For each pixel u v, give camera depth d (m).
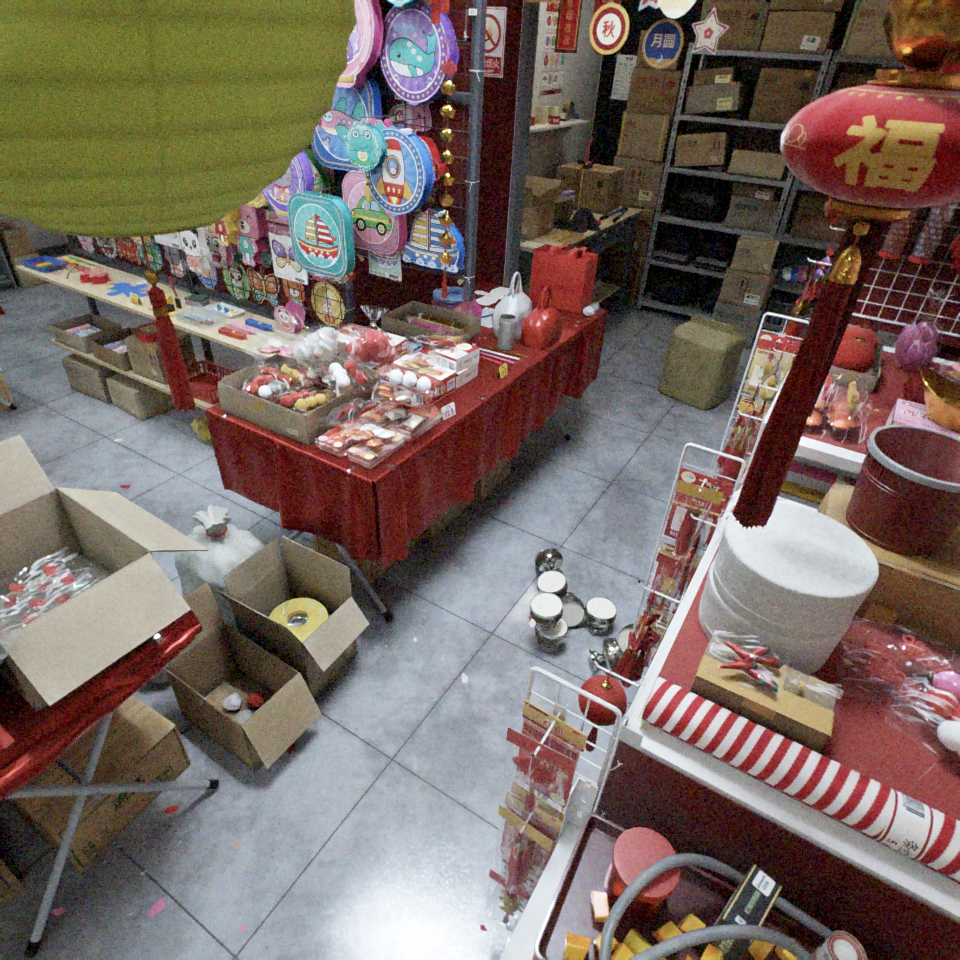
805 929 0.847
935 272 1.861
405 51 1.862
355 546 2.000
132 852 1.656
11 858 1.631
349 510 1.920
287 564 2.155
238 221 2.586
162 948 1.487
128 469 3.072
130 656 1.277
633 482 3.179
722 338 3.663
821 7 3.824
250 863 1.647
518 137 3.209
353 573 2.453
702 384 3.771
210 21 0.254
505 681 2.153
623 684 1.410
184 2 0.245
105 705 1.224
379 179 1.997
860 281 0.814
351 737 1.955
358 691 2.093
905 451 1.228
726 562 1.055
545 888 0.997
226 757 1.883
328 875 1.632
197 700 1.819
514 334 2.611
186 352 3.224
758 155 4.356
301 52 0.299
